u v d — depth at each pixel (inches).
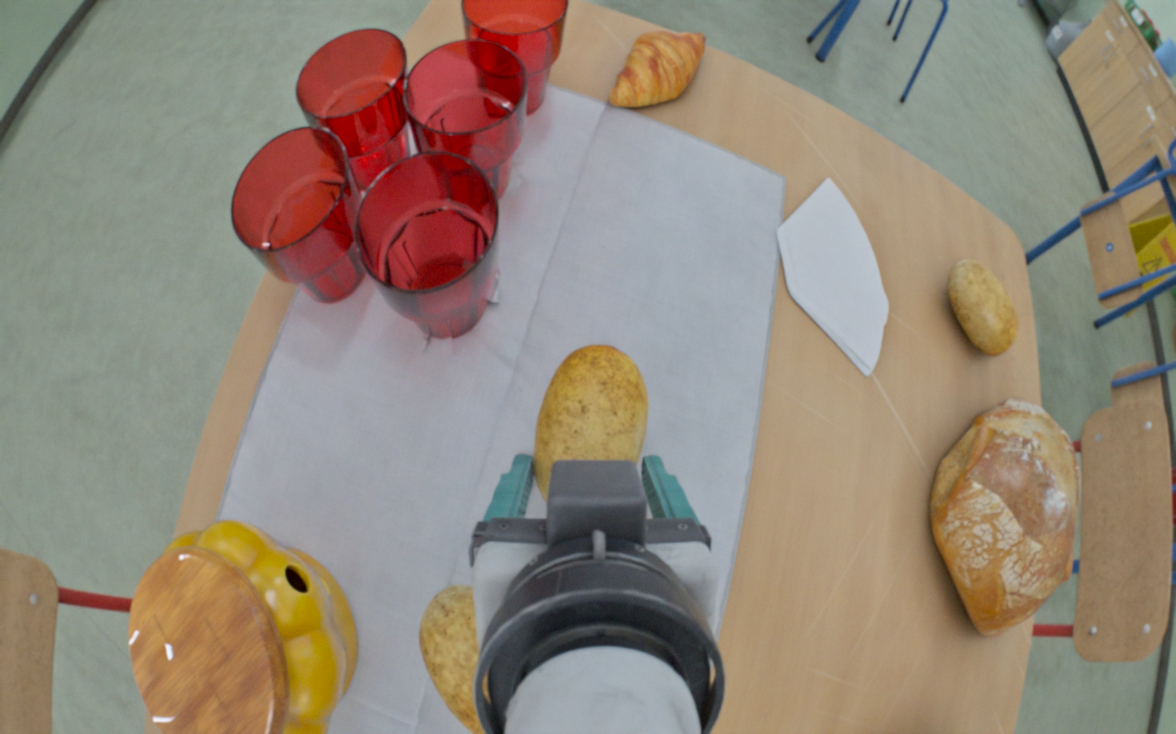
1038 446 11.24
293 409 11.47
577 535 5.67
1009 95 72.89
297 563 8.08
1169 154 26.35
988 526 11.20
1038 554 10.25
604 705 3.33
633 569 4.65
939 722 11.65
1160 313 63.20
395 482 11.49
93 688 22.20
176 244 36.16
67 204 34.11
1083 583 16.32
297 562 8.12
